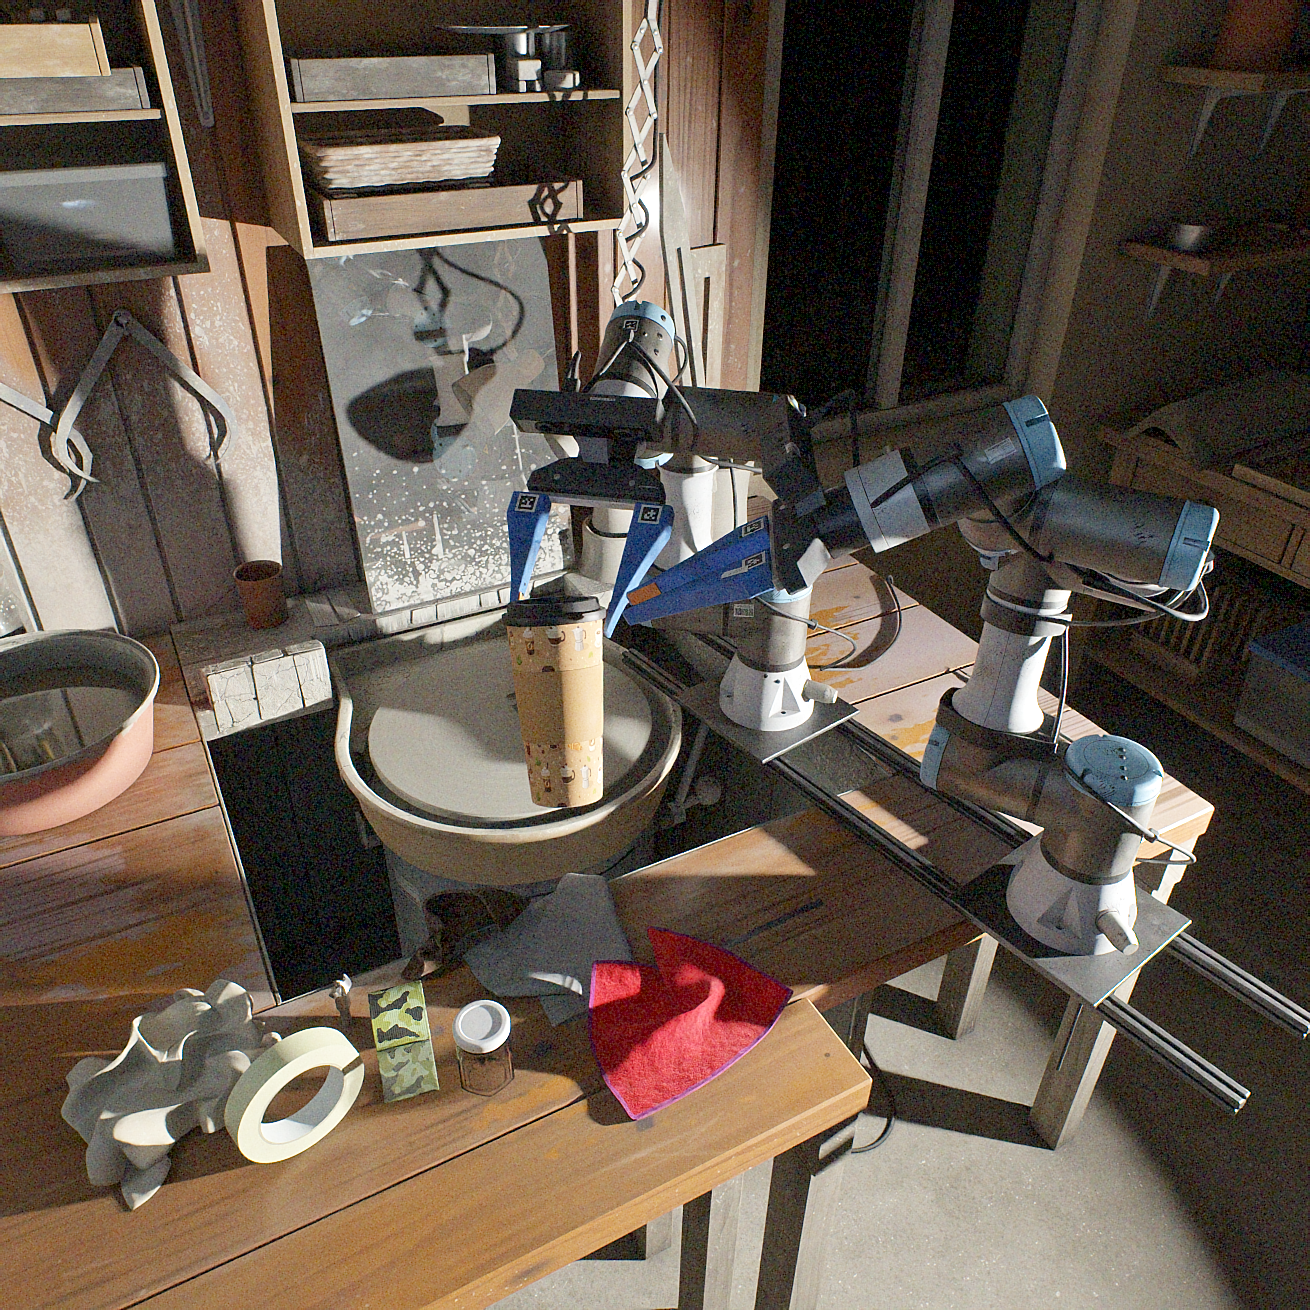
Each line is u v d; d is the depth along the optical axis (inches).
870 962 43.50
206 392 58.19
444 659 66.23
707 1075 38.81
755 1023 40.73
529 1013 41.19
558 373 68.38
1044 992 77.19
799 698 54.63
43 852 48.35
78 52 40.21
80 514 58.87
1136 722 104.96
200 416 59.27
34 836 49.19
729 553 31.52
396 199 51.59
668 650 74.40
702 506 50.58
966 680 60.72
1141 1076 71.42
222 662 57.46
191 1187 35.23
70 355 54.77
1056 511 30.03
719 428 39.55
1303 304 102.87
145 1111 35.33
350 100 48.38
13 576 58.75
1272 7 74.15
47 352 54.21
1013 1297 59.47
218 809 50.88
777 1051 39.89
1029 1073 71.53
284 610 64.19
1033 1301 59.30
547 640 31.56
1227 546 88.67
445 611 67.04
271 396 60.56
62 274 46.36
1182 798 52.27
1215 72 76.53
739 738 54.29
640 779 61.18
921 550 94.16
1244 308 98.90
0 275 46.11
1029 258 88.38
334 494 65.24
